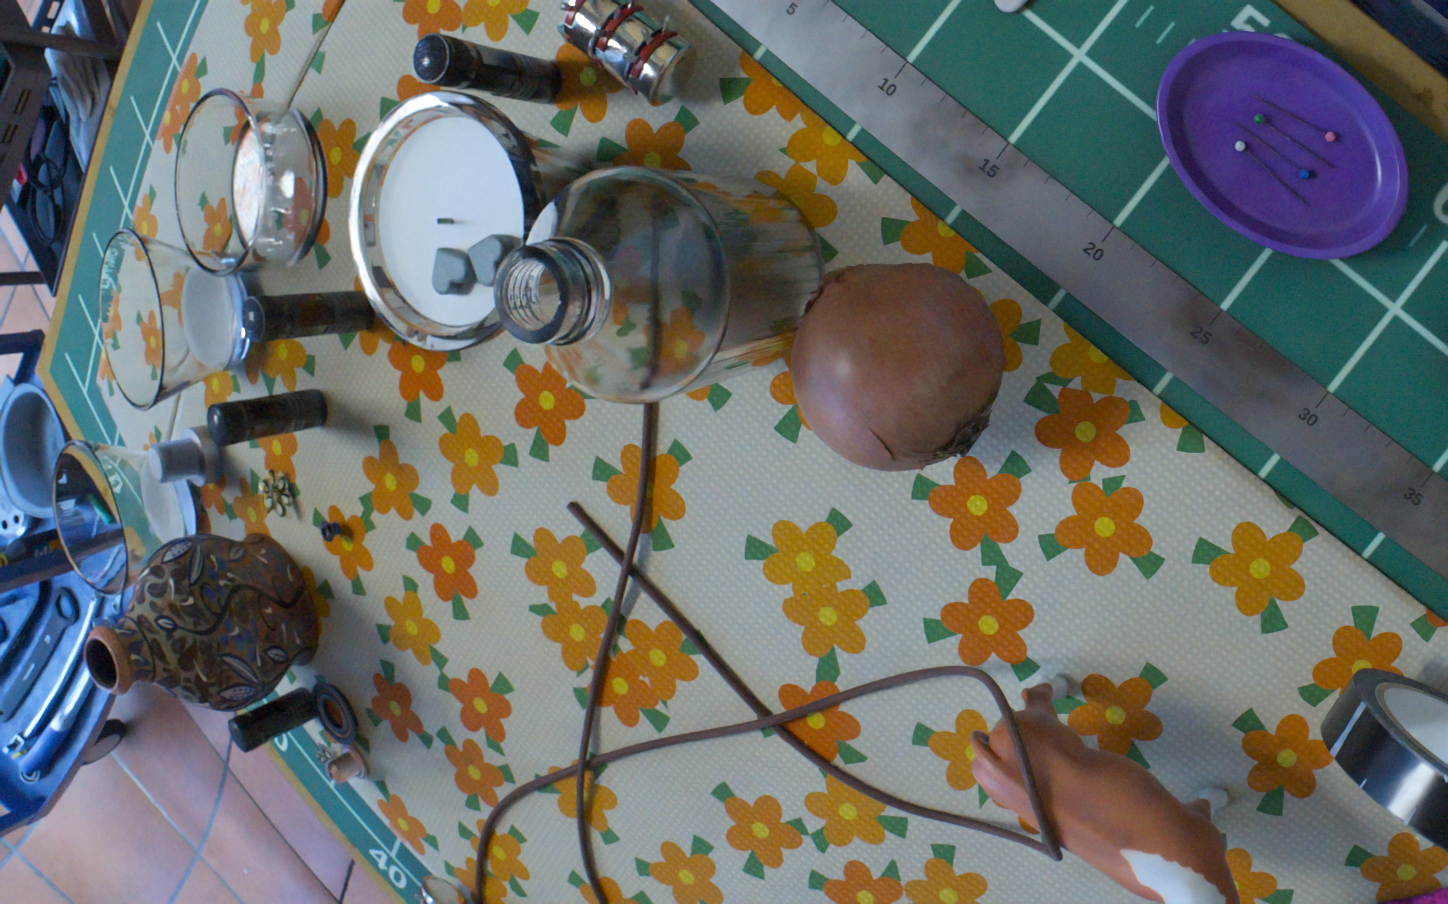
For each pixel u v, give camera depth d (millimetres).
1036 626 497
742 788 494
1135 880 423
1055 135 505
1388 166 490
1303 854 494
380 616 496
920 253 502
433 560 497
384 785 492
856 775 495
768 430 500
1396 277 504
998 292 502
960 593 498
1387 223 486
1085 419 500
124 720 1349
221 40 505
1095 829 425
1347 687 447
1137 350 502
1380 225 486
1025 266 504
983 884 493
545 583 497
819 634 497
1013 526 499
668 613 493
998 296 502
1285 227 492
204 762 1349
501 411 500
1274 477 501
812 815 494
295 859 1345
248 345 500
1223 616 498
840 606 497
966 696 496
